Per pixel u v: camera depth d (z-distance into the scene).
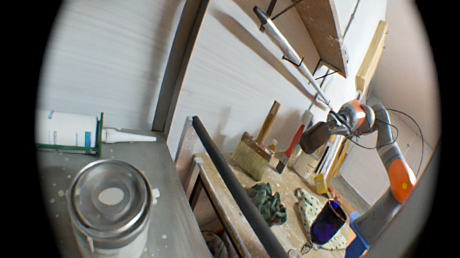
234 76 0.441
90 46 0.197
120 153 0.233
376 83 3.104
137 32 0.241
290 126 0.878
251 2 0.355
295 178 0.714
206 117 0.449
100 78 0.231
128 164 0.160
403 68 1.804
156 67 0.295
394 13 1.212
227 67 0.411
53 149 0.140
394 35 1.479
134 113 0.307
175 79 0.309
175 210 0.220
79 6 0.158
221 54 0.379
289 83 0.649
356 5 0.717
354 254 0.792
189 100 0.385
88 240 0.084
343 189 3.896
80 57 0.192
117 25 0.213
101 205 0.113
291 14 0.458
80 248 0.096
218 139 0.531
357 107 0.661
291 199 0.548
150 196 0.148
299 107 0.835
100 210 0.108
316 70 0.760
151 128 0.352
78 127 0.163
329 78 0.941
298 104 0.808
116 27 0.214
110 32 0.211
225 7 0.323
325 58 0.672
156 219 0.192
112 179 0.137
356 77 1.516
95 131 0.182
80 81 0.207
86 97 0.226
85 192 0.109
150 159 0.265
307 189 0.690
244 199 0.222
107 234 0.100
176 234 0.193
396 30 1.381
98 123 0.196
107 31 0.206
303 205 0.506
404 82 2.047
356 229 0.780
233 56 0.405
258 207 0.389
